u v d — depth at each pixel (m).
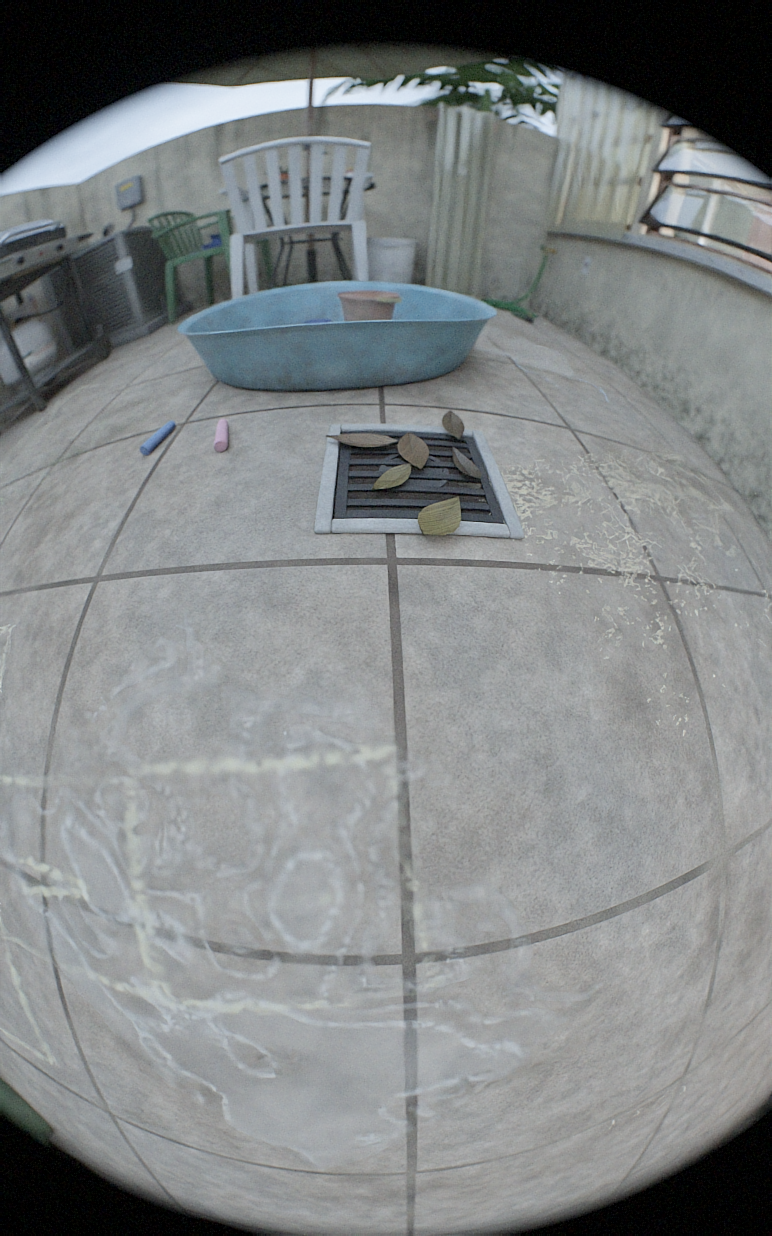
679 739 0.299
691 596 0.391
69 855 0.217
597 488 0.478
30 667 0.301
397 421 0.521
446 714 0.309
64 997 0.127
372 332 0.437
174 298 1.024
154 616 0.340
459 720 0.307
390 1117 0.111
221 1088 0.114
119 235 0.471
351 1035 0.171
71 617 0.335
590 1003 0.174
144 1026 0.140
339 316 0.832
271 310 0.738
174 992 0.172
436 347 0.512
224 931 0.212
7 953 0.125
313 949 0.212
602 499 0.466
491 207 0.825
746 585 0.424
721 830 0.247
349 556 0.382
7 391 0.710
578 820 0.266
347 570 0.372
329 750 0.290
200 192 0.558
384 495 0.427
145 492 0.436
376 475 0.438
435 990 0.197
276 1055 0.151
